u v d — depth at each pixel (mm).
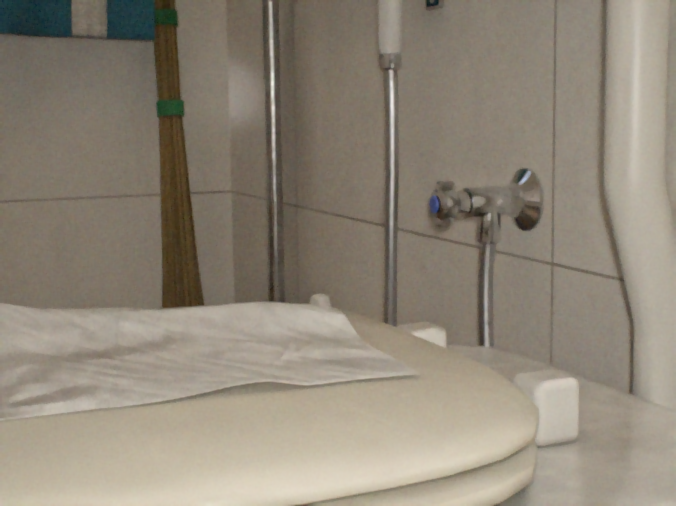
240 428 466
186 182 1621
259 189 1591
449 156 1053
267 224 1568
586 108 845
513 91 940
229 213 1723
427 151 1095
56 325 631
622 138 674
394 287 1074
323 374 542
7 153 1585
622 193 679
